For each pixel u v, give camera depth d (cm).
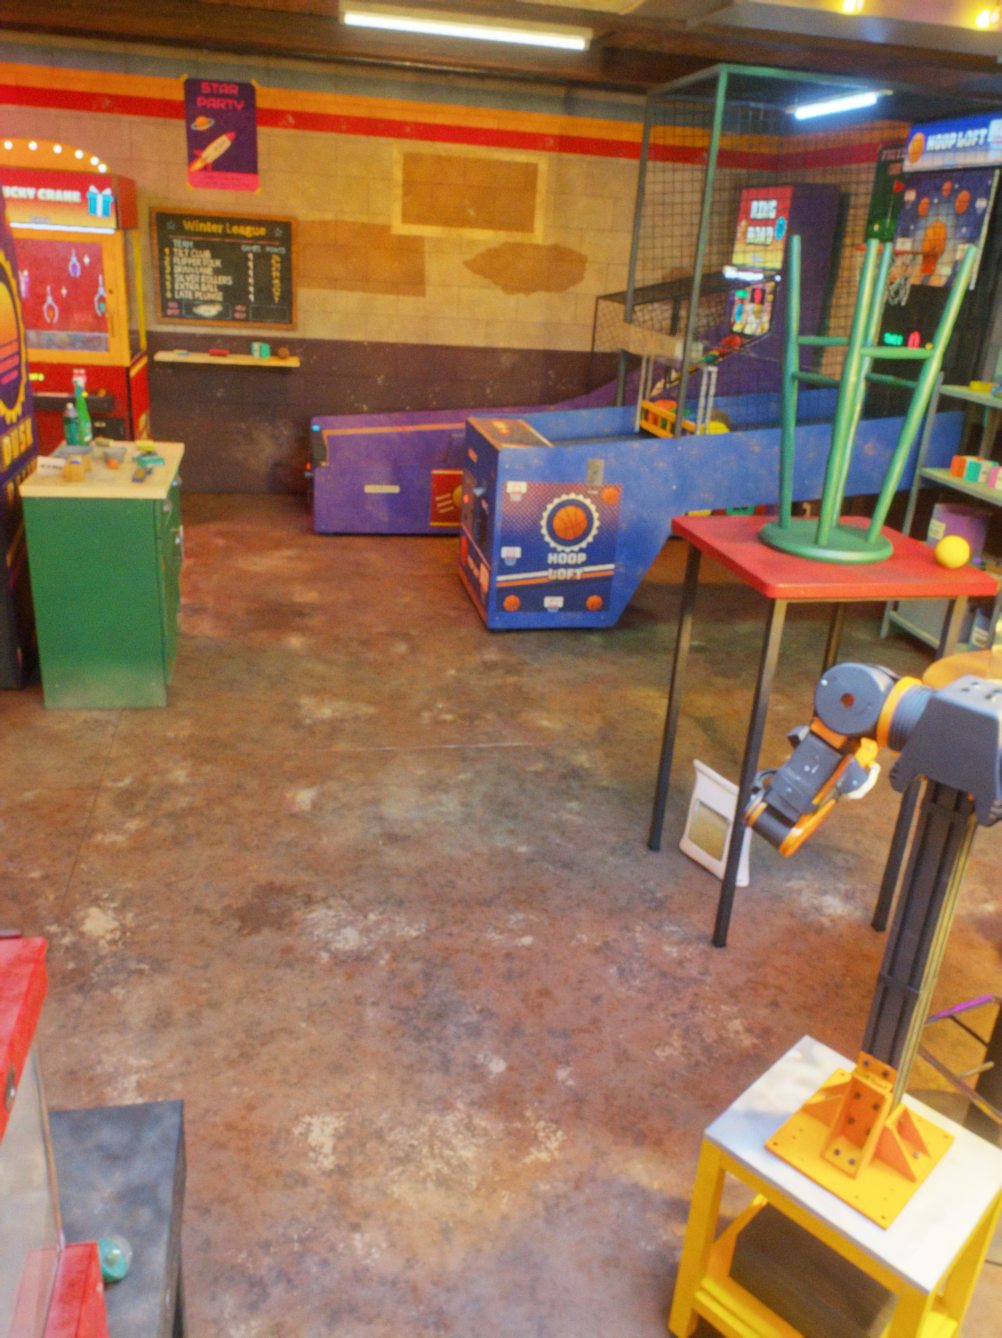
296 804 338.7
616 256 706.5
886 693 140.4
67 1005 246.6
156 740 373.6
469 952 274.4
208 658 446.2
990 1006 267.7
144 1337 112.5
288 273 669.6
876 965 280.4
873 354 239.9
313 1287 185.1
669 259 714.1
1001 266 473.9
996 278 477.3
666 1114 227.4
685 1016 256.8
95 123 618.6
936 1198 153.9
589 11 435.2
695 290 450.6
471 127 658.8
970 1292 170.5
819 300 635.2
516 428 521.5
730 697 443.4
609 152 680.3
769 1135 162.9
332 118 641.8
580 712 419.4
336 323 688.1
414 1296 184.8
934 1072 244.5
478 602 516.6
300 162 647.6
